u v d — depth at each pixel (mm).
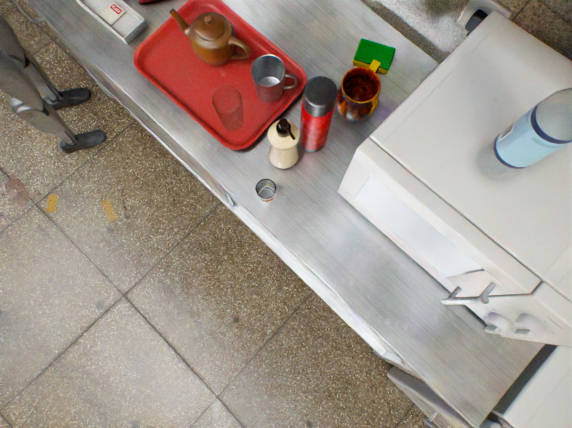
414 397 1393
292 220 914
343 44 1018
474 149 663
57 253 1805
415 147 665
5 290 1770
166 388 1674
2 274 1786
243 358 1698
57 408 1662
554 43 793
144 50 1000
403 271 886
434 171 655
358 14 1037
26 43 2045
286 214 917
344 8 1041
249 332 1722
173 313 1742
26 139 1930
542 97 683
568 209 640
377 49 981
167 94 964
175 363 1696
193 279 1775
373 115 973
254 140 937
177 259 1796
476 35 711
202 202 1857
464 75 694
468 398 828
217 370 1688
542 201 643
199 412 1653
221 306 1748
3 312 1749
